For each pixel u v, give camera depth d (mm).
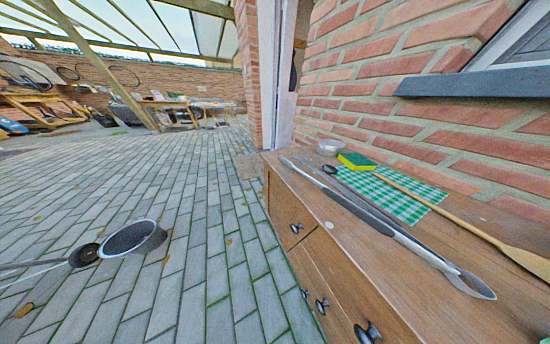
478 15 211
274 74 1309
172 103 2505
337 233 189
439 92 250
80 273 608
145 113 2445
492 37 255
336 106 509
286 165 372
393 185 287
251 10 959
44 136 2288
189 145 2149
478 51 271
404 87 292
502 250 170
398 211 230
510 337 110
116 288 567
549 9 197
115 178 1273
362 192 274
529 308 126
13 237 743
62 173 1319
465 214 230
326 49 476
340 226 200
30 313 496
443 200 261
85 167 1435
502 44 234
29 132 2438
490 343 107
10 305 512
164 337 458
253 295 562
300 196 257
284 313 518
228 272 633
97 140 2212
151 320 490
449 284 140
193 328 477
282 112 1615
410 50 291
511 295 134
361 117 437
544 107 191
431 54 267
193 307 524
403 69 310
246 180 1317
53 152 1743
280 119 1681
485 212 236
